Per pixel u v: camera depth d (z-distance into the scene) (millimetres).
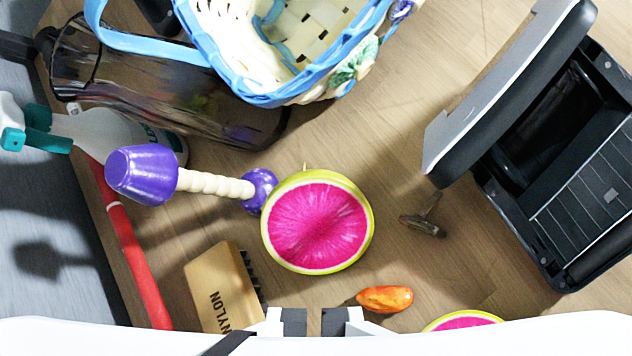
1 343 145
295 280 386
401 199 332
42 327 158
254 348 129
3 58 879
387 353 110
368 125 372
